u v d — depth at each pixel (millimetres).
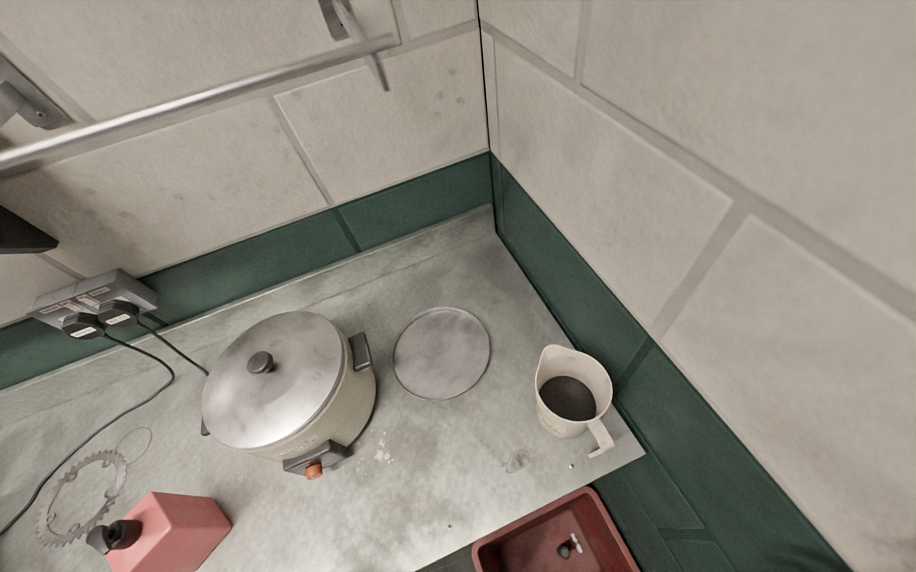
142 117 253
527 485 550
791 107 204
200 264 667
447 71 578
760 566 404
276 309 804
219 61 460
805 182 212
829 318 230
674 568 661
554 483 547
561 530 1220
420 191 736
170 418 709
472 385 646
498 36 505
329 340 559
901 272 186
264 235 674
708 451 413
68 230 539
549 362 549
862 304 209
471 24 542
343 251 776
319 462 558
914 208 172
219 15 428
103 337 639
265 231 669
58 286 597
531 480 553
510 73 511
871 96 171
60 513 627
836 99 184
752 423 330
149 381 770
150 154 507
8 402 712
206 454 653
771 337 275
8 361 665
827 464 272
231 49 455
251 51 464
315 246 737
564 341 687
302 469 553
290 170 600
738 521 411
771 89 210
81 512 623
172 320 739
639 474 643
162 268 646
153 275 649
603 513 916
